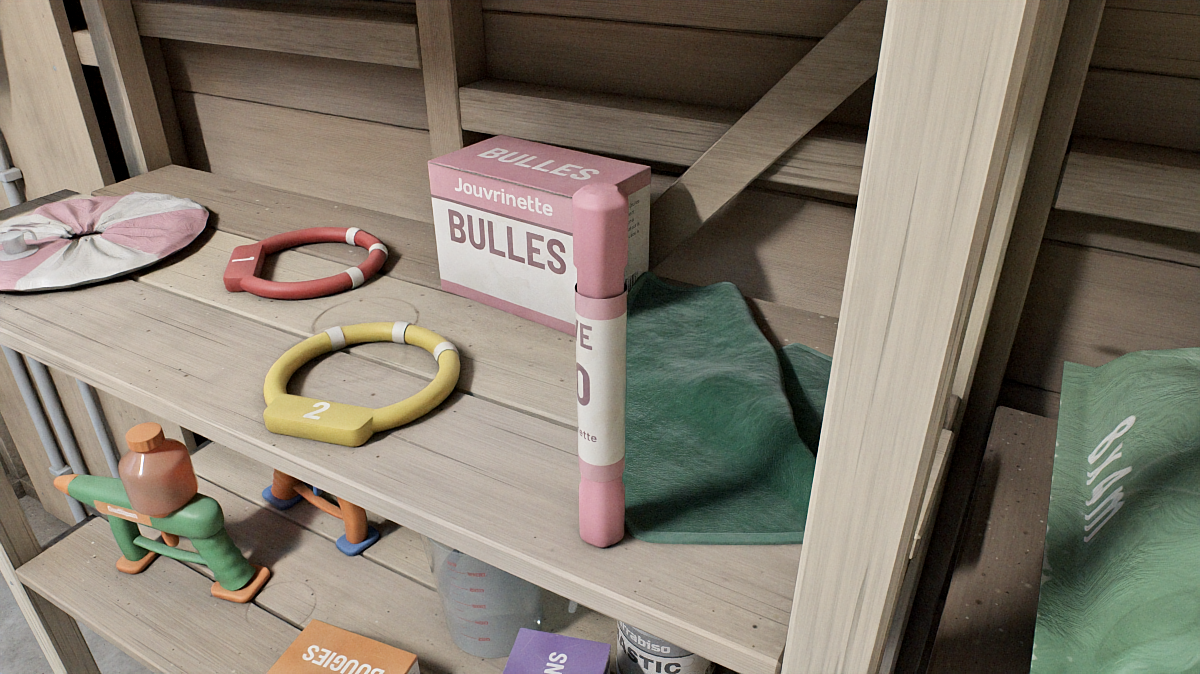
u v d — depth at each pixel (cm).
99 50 89.8
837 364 28.3
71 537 97.4
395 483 47.4
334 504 102.4
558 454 49.6
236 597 88.3
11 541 91.9
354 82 84.8
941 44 22.2
